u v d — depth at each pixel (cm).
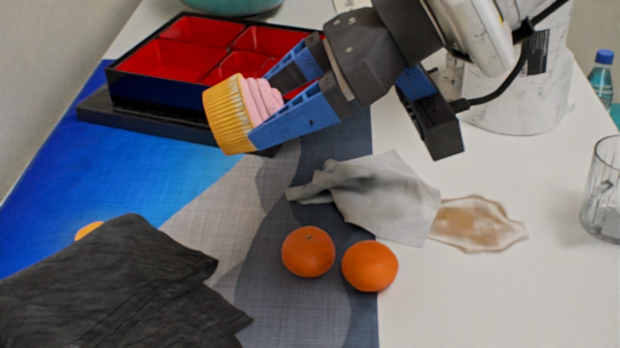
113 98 92.1
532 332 63.0
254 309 64.9
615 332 63.0
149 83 88.7
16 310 58.7
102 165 84.6
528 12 51.0
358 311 64.8
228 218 76.2
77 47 105.4
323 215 76.9
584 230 75.3
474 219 76.6
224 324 61.6
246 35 101.8
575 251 72.4
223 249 71.9
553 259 71.3
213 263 68.8
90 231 70.0
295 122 51.4
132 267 64.7
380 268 64.7
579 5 213.2
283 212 77.2
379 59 49.9
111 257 65.8
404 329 63.1
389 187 80.2
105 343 57.5
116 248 67.0
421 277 68.9
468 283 68.2
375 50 49.7
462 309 65.3
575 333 62.9
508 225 75.8
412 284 68.1
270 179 82.5
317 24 122.5
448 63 98.6
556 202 79.5
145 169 84.0
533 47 86.3
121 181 81.9
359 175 77.6
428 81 54.8
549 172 84.5
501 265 70.5
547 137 91.4
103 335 58.2
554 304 65.9
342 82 51.0
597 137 91.5
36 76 91.5
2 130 82.6
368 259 65.1
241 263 70.2
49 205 77.8
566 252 72.2
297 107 50.6
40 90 92.8
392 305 65.7
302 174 83.5
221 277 68.4
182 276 65.4
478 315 64.7
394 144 89.5
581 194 80.8
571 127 93.6
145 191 80.3
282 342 61.6
